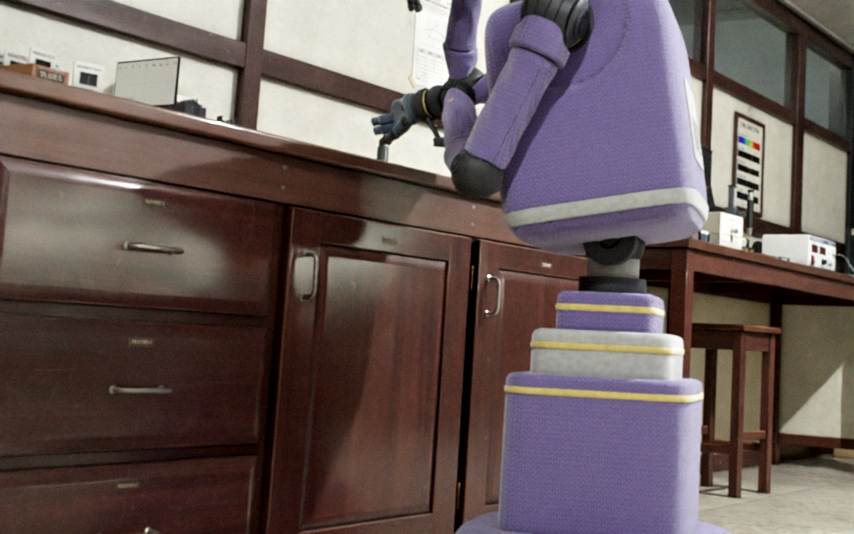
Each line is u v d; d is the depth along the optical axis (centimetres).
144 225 205.3
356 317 250.1
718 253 414.6
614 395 223.4
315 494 238.8
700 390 242.7
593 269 240.8
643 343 228.0
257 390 226.6
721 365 571.4
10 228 184.2
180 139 214.0
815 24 687.7
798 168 667.1
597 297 234.4
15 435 184.2
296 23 342.3
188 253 213.2
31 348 186.8
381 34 373.6
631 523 220.2
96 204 197.3
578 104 227.7
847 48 736.8
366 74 367.3
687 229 243.6
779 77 841.2
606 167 225.3
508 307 297.2
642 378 227.2
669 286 522.5
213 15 316.4
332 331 243.9
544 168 227.2
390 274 259.5
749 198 496.3
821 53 714.9
